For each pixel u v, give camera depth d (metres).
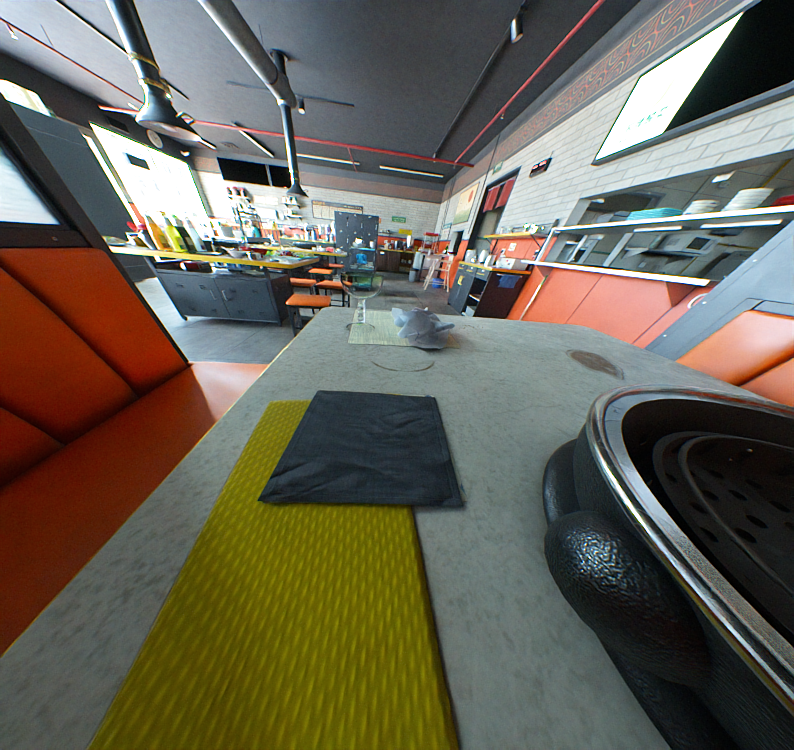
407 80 2.515
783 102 0.947
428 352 0.459
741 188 2.934
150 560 0.138
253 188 6.075
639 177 1.463
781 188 2.790
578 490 0.160
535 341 0.589
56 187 0.457
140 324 0.609
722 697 0.080
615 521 0.118
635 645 0.089
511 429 0.276
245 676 0.105
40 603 0.271
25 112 2.042
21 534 0.327
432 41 2.011
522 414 0.305
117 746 0.088
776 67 0.930
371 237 5.013
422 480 0.201
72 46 2.558
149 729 0.092
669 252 3.145
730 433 0.217
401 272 7.380
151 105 1.273
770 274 0.739
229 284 1.863
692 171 1.212
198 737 0.091
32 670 0.102
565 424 0.295
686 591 0.083
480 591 0.140
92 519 0.351
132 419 0.534
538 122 2.507
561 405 0.334
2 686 0.097
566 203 2.033
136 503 0.377
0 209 0.406
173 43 2.355
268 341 1.855
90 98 3.652
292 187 3.061
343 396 0.296
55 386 0.451
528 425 0.286
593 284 1.717
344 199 6.346
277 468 0.196
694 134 1.216
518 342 0.569
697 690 0.092
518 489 0.205
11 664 0.102
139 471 0.425
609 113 1.700
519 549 0.163
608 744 0.099
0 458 0.391
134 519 0.156
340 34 2.042
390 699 0.103
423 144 4.009
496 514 0.183
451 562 0.152
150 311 0.668
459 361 0.435
